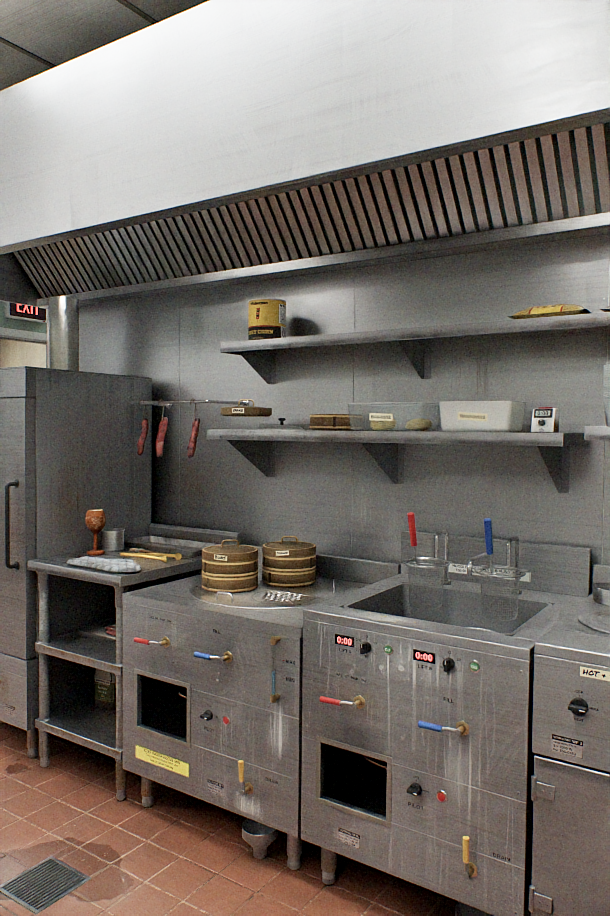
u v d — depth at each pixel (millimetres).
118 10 2644
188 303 3391
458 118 1614
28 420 2888
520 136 1579
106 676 3017
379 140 1726
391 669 1979
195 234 3066
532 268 2489
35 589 2941
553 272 2450
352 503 2917
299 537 3068
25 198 2499
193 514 3407
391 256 2672
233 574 2567
